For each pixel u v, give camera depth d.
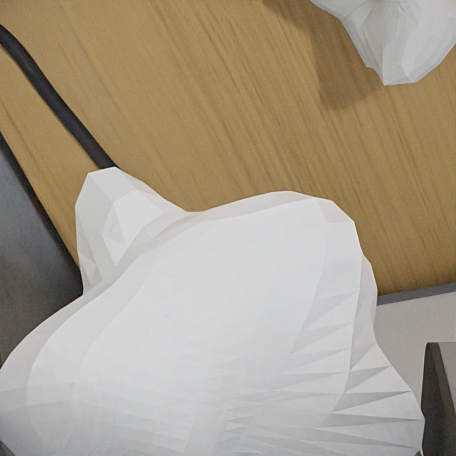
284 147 0.531
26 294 0.590
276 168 0.538
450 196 0.532
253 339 0.208
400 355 0.523
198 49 0.510
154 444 0.207
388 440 0.216
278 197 0.212
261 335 0.208
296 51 0.503
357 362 0.213
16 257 0.588
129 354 0.205
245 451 0.214
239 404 0.210
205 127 0.532
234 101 0.522
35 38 0.520
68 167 0.557
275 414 0.211
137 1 0.501
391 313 0.545
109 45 0.516
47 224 0.619
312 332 0.209
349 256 0.211
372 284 0.235
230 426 0.210
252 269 0.207
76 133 0.537
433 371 0.227
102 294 0.213
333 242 0.210
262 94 0.517
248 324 0.207
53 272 0.616
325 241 0.208
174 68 0.517
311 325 0.209
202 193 0.553
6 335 0.569
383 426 0.216
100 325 0.208
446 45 0.428
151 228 0.218
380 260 0.558
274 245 0.207
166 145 0.541
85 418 0.206
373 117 0.515
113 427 0.206
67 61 0.524
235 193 0.550
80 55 0.521
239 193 0.549
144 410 0.205
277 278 0.207
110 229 0.224
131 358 0.205
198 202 0.556
